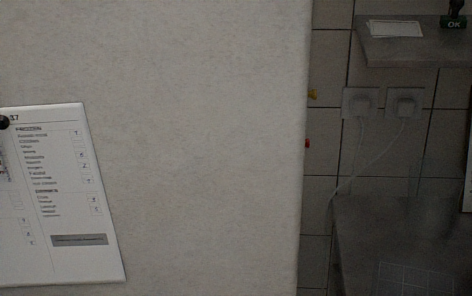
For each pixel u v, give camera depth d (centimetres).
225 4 71.2
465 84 149.6
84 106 79.7
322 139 160.8
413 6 140.9
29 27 74.7
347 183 167.2
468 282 140.0
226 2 71.0
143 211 87.7
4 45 76.2
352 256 147.6
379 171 164.4
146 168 83.9
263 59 74.3
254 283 93.0
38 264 94.4
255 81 75.9
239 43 73.5
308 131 159.9
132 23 73.3
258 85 76.1
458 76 148.7
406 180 165.1
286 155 81.0
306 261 182.5
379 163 163.1
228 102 77.7
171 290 95.2
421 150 160.0
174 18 72.5
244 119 78.7
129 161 83.5
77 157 83.7
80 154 83.4
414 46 129.6
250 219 86.9
